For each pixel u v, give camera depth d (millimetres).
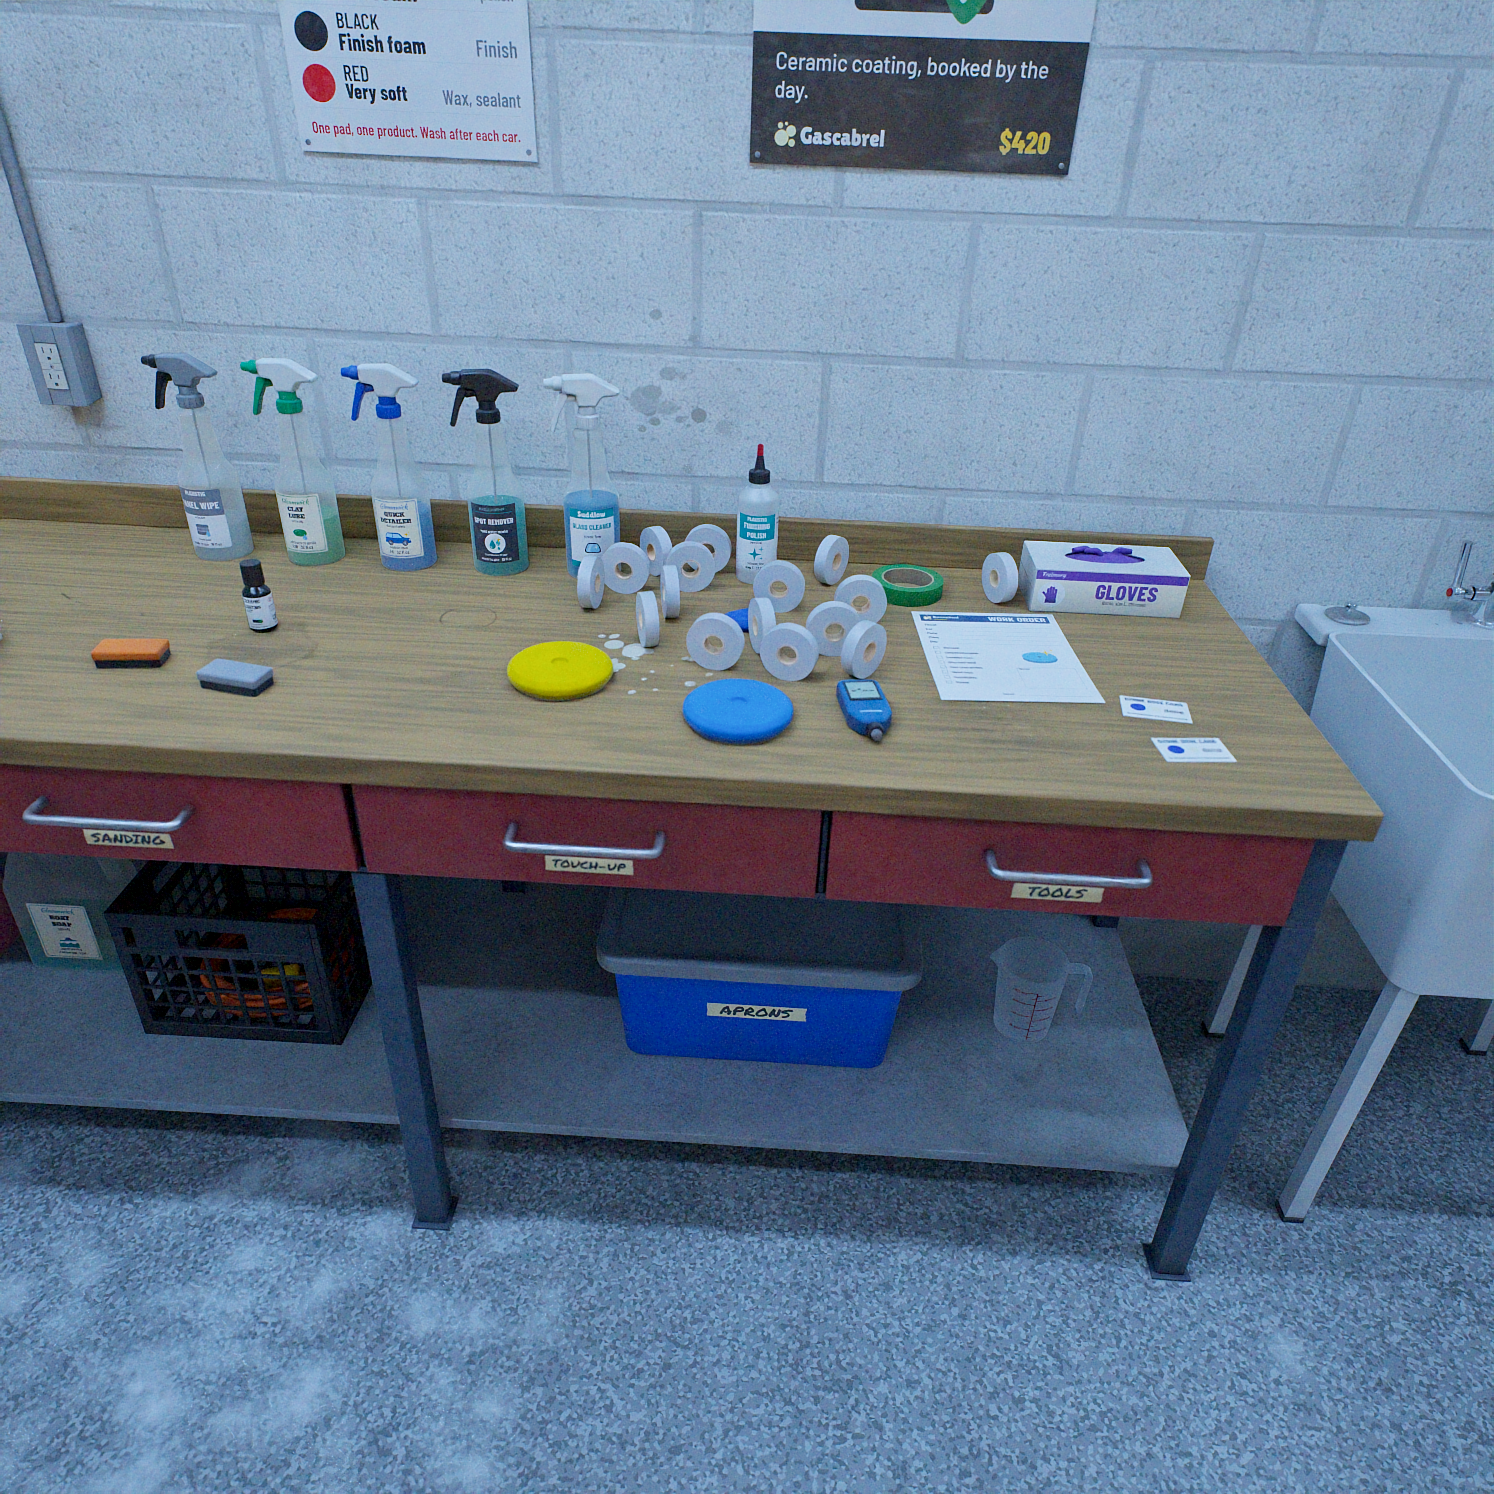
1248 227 1592
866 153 1564
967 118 1536
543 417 1784
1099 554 1702
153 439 1838
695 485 1829
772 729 1330
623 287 1676
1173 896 1341
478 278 1681
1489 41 1467
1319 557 1839
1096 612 1695
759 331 1699
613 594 1703
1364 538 1818
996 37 1487
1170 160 1554
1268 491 1786
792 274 1654
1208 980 2322
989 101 1525
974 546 1819
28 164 1634
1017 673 1517
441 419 1795
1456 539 1812
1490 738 1840
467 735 1329
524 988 1966
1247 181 1562
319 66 1546
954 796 1265
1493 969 1513
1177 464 1771
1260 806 1254
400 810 1335
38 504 1868
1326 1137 1726
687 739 1338
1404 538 1815
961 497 1817
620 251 1651
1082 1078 1831
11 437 1850
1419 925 1498
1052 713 1424
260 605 1523
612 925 1755
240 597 1646
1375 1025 1616
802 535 1825
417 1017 1570
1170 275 1629
